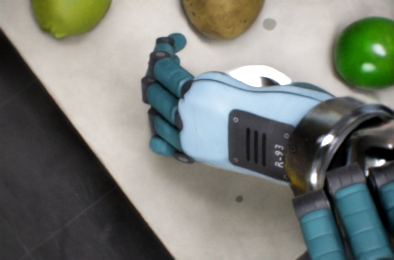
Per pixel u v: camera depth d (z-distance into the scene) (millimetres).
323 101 475
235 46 775
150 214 769
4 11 782
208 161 521
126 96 775
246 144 495
